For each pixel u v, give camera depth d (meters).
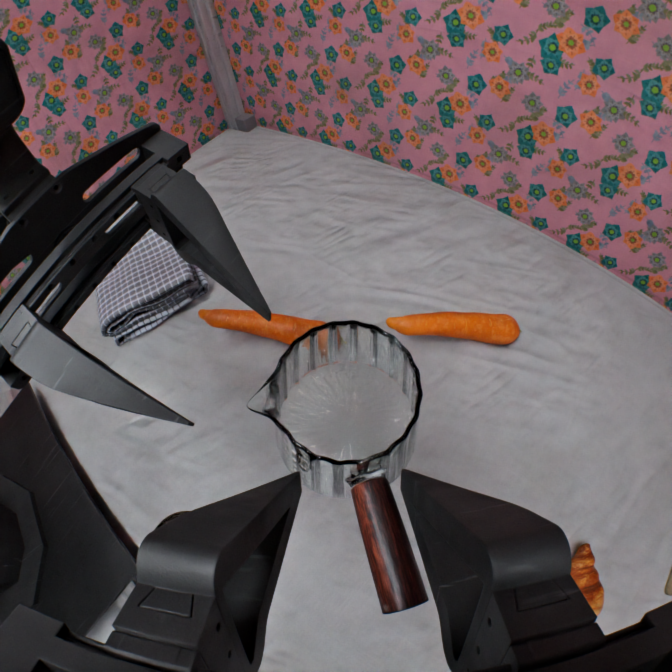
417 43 0.397
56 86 0.416
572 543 0.309
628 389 0.381
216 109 0.729
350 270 0.517
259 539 0.086
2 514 0.310
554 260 0.492
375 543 0.110
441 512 0.087
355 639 0.293
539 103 0.361
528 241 0.514
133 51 0.487
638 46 0.219
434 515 0.093
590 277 0.471
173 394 0.450
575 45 0.270
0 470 0.375
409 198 0.583
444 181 0.583
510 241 0.517
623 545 0.294
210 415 0.430
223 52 0.607
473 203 0.565
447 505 0.087
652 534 0.291
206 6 0.508
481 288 0.479
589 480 0.338
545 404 0.390
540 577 0.055
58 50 0.376
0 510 0.312
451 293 0.480
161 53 0.534
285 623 0.307
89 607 0.287
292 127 0.712
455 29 0.348
